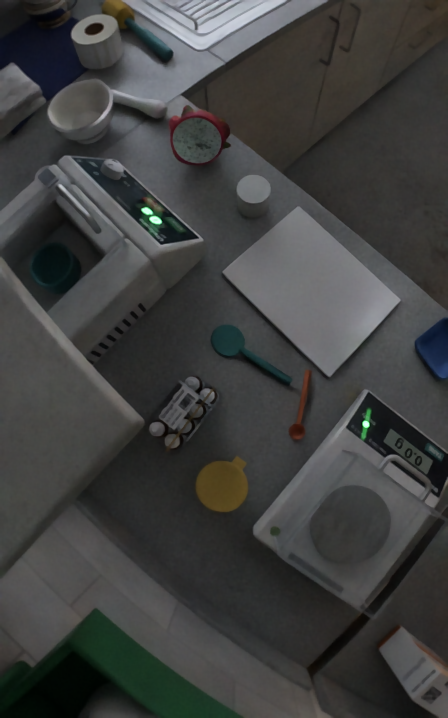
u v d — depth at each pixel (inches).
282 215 29.31
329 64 47.56
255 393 25.30
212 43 33.75
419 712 19.26
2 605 9.14
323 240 28.66
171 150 29.92
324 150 74.89
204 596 20.90
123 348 25.07
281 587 21.65
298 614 21.17
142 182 28.81
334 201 71.73
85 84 27.96
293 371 26.01
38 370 6.72
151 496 22.49
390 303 27.83
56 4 30.45
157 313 26.06
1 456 6.13
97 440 6.51
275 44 38.36
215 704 7.41
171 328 25.88
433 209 73.89
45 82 30.72
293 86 48.16
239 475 21.90
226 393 25.07
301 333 26.45
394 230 71.44
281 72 43.46
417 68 85.53
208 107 37.71
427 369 27.11
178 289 26.73
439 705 14.70
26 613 9.70
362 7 45.83
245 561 21.94
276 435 24.64
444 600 22.24
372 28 52.65
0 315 6.91
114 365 24.66
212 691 12.72
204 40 33.86
